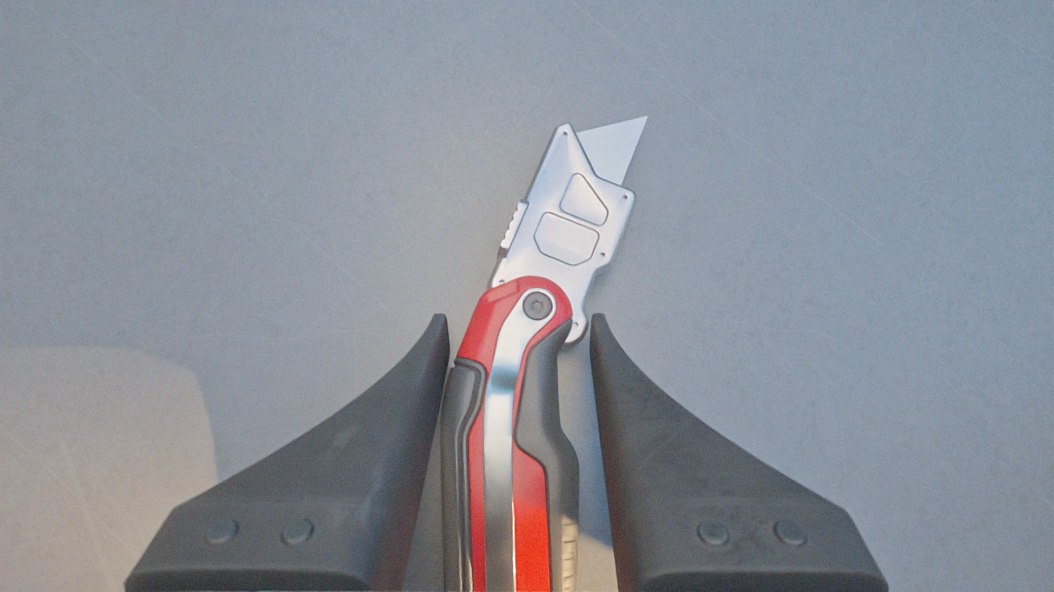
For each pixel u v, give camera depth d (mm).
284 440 160
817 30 200
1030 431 171
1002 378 174
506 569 135
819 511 93
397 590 102
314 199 177
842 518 93
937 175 189
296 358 166
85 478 156
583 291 160
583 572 156
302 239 174
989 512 165
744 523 91
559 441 145
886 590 87
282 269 171
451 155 183
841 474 165
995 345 177
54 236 171
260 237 173
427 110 186
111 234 171
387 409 118
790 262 180
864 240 183
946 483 166
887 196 187
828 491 164
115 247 171
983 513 165
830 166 188
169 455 158
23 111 179
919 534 163
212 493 98
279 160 179
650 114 189
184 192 176
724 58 196
